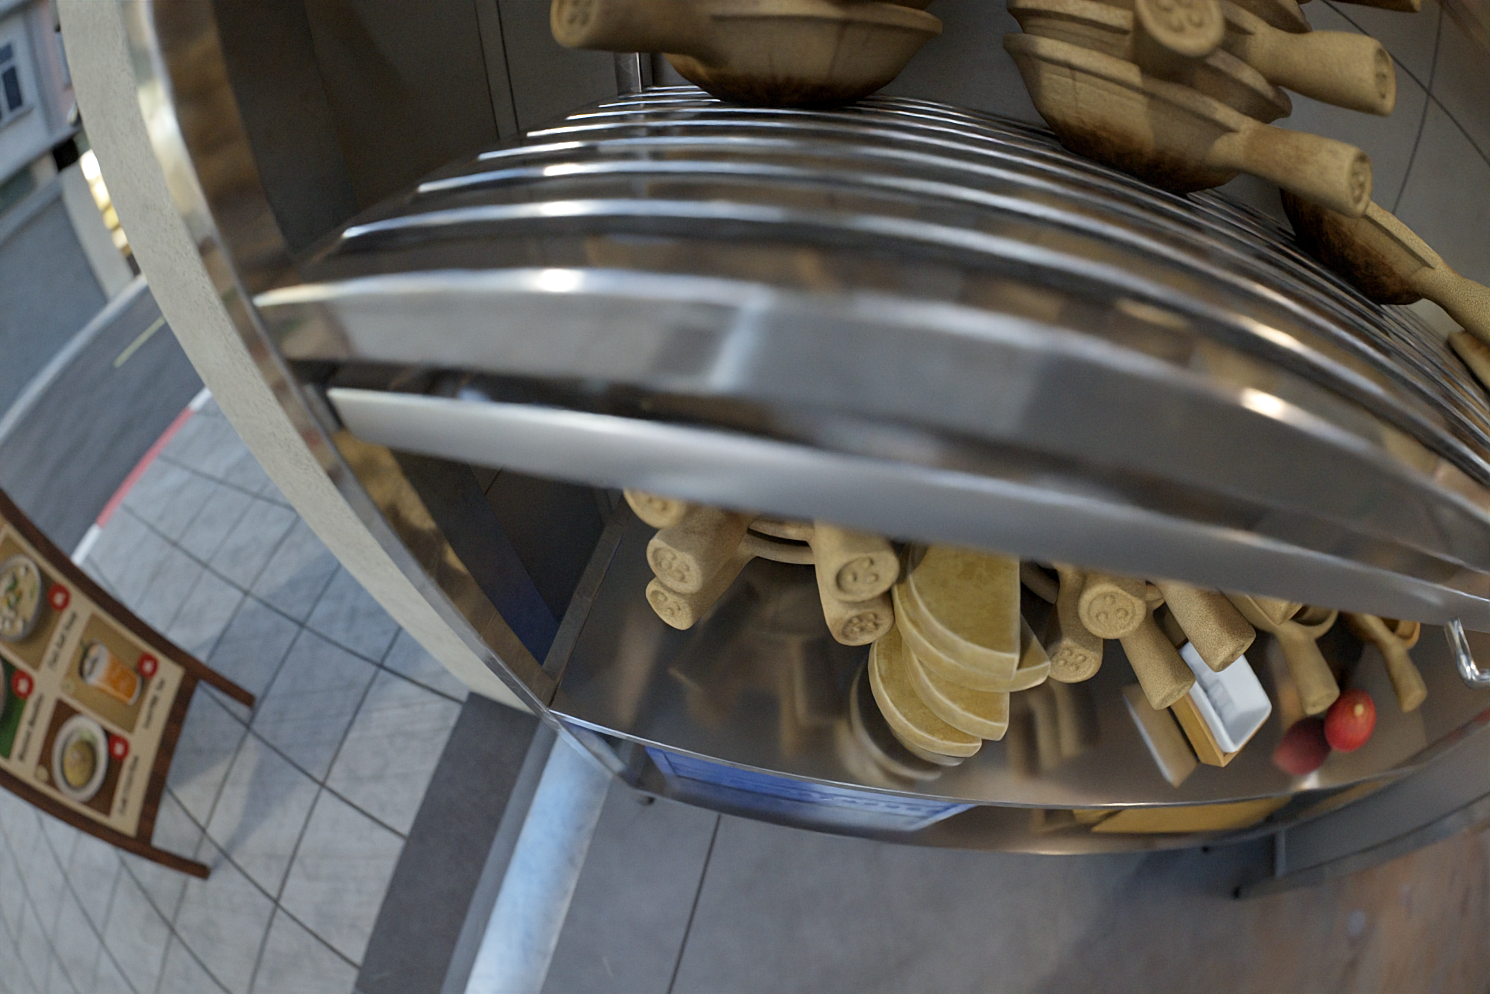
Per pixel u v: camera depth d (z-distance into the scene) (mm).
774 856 762
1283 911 459
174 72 59
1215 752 295
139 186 185
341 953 571
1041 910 639
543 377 191
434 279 104
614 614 459
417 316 114
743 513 355
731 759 374
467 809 801
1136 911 590
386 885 682
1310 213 170
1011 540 129
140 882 502
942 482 120
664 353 108
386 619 1064
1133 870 646
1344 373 87
